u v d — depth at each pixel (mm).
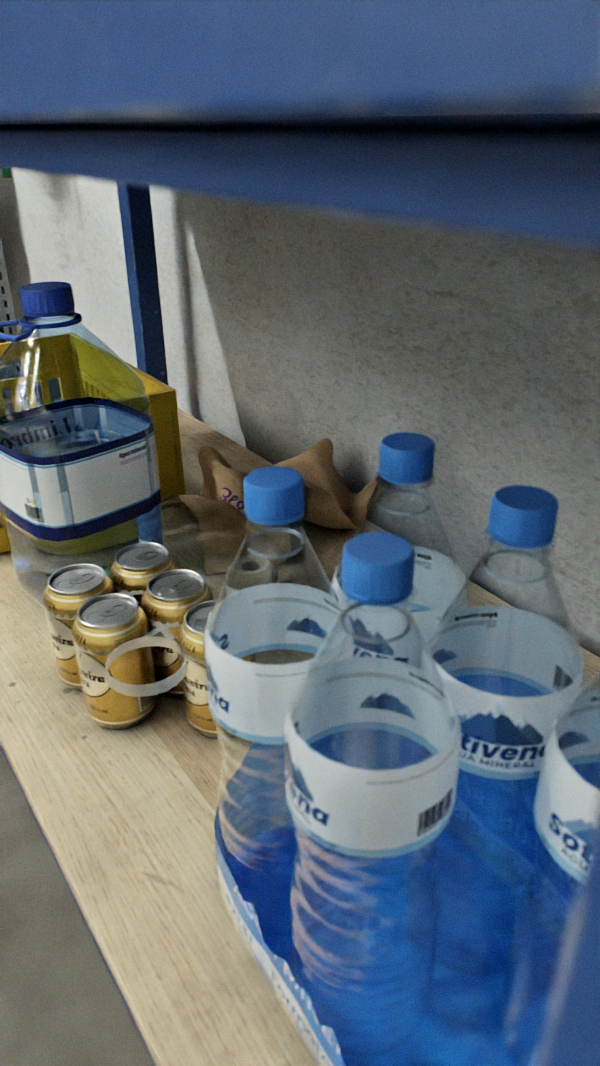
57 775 662
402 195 112
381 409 1062
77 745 694
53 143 219
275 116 111
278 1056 462
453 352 919
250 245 1221
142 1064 688
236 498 1031
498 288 837
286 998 471
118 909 549
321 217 1054
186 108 128
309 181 129
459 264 873
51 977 759
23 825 923
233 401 1413
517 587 939
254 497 402
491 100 79
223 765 499
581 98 71
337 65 96
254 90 111
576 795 345
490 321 859
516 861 552
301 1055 462
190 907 550
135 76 139
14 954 781
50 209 1936
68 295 775
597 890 101
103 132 190
